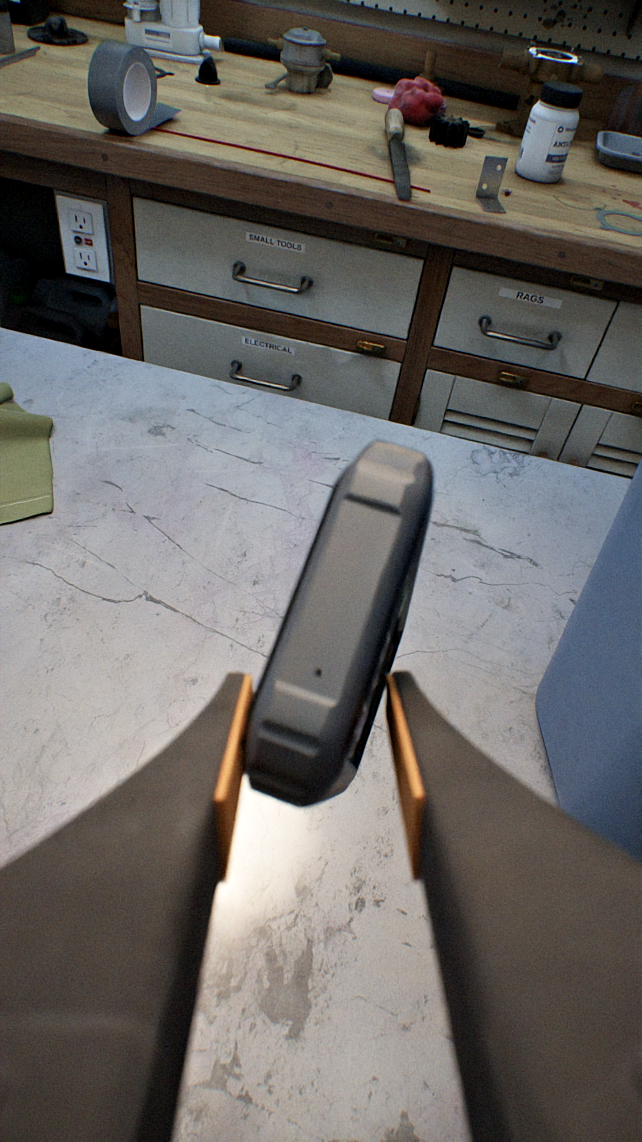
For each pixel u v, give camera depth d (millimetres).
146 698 486
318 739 102
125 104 939
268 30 1301
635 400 1045
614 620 390
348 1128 340
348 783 189
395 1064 360
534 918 71
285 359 1118
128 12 1196
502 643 559
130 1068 57
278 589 568
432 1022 375
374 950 395
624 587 380
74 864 79
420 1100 351
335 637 107
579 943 68
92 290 1663
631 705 369
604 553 406
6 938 69
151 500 620
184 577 564
